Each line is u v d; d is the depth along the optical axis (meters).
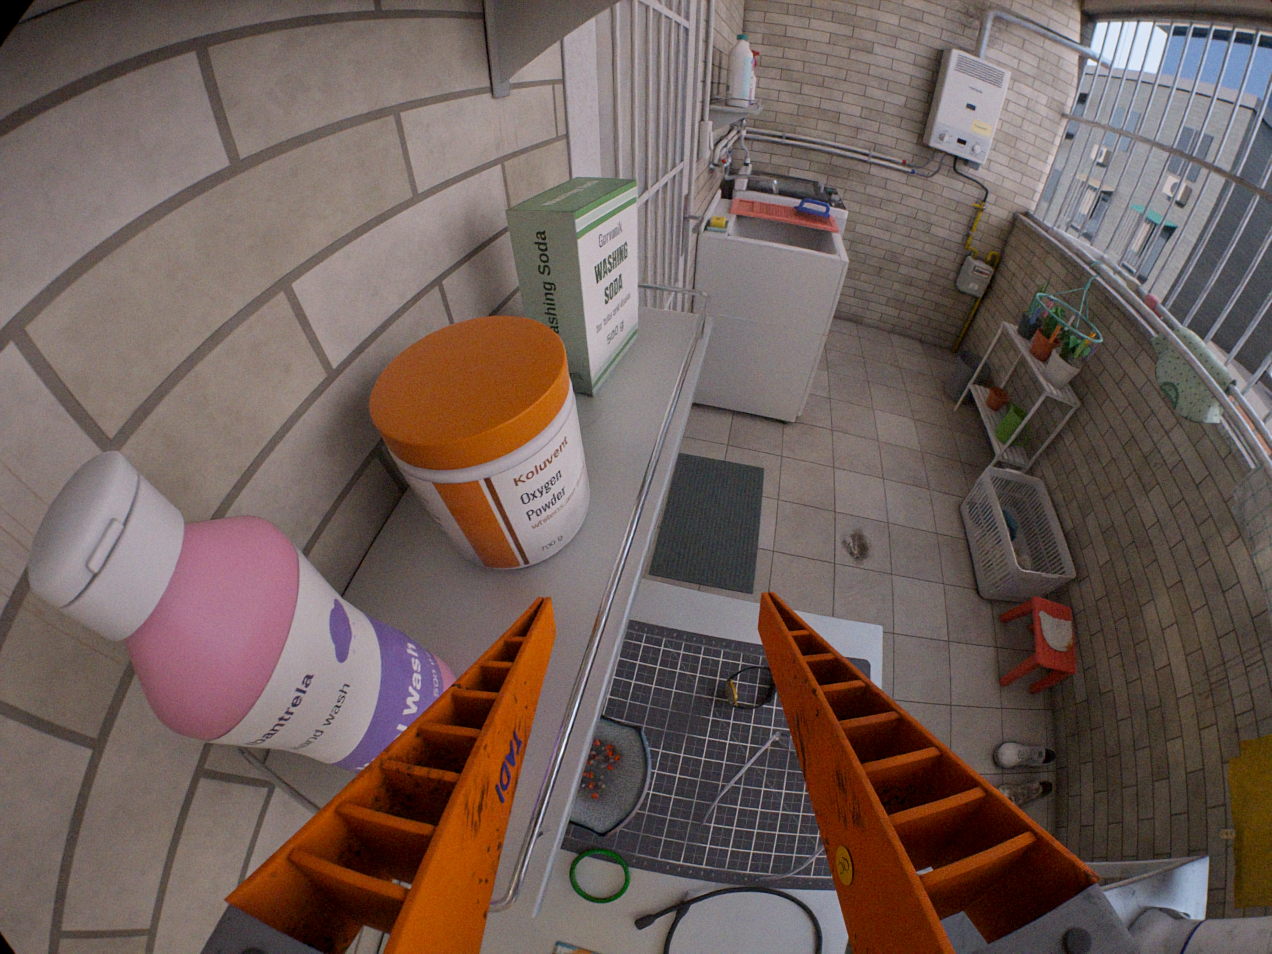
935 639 1.347
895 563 1.548
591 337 0.313
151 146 0.059
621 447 0.318
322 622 0.107
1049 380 1.325
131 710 0.088
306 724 0.097
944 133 1.441
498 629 0.231
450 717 0.078
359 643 0.128
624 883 0.344
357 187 0.173
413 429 0.168
